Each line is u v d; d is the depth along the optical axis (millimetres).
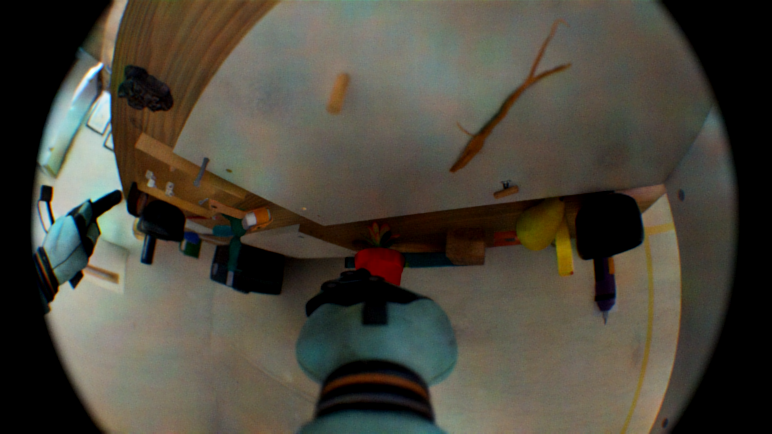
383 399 70
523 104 113
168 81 95
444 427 446
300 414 672
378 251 357
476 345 506
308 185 246
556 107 106
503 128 138
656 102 53
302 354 118
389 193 256
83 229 67
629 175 142
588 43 54
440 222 392
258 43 81
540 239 264
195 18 57
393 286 194
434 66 100
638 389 174
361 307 140
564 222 283
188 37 68
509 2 54
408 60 98
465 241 390
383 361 98
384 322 121
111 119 92
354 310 137
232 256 384
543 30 61
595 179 170
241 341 999
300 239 512
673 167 91
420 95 122
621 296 332
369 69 105
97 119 378
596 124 105
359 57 98
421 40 85
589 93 84
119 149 149
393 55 96
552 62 77
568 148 140
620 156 124
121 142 137
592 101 89
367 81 114
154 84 82
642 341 239
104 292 500
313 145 175
